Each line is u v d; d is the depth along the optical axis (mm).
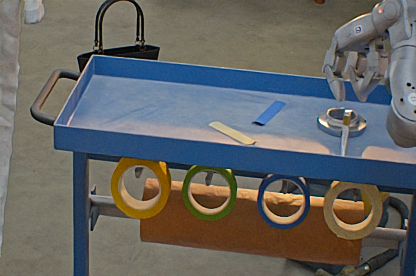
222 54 4762
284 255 1978
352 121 1829
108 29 4998
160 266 3161
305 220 1948
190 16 5212
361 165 1661
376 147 1789
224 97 1955
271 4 5437
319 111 1916
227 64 4655
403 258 1884
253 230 1958
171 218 1978
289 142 1794
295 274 3147
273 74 1964
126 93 1954
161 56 4710
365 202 3165
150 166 1825
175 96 1950
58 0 5359
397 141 1481
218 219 1966
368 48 1647
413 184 1659
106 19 5124
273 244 1961
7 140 2413
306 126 1855
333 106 1939
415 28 1537
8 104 2359
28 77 4434
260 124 1855
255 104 1932
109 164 3748
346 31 1622
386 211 3374
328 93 1961
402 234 1965
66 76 1962
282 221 1834
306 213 1817
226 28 5076
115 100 1923
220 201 1978
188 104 1920
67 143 1732
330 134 1825
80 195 1936
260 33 5034
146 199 1990
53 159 3765
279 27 5123
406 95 1459
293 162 1679
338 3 5505
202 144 1693
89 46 4787
